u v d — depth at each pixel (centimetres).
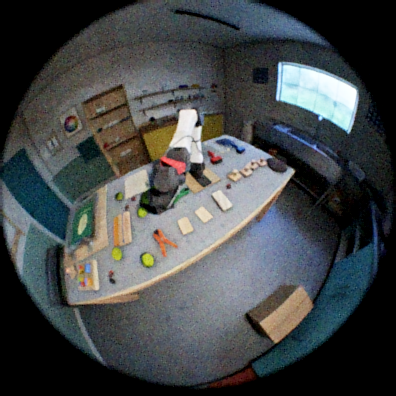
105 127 143.7
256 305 69.7
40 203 73.3
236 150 94.1
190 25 48.8
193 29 61.3
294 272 82.7
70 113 91.3
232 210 57.3
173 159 35.1
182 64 148.4
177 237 50.0
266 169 77.8
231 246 122.0
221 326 59.2
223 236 49.6
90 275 31.9
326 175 100.0
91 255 41.3
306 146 114.8
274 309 45.9
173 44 102.6
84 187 193.2
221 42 109.0
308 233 110.1
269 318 40.1
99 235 49.4
